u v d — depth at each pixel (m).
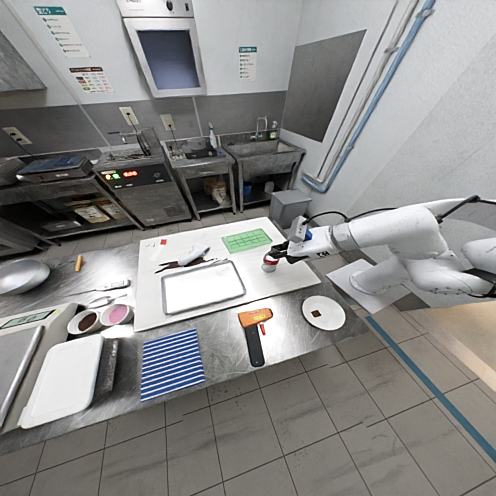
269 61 1.341
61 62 1.091
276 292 0.520
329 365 1.007
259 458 0.772
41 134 1.369
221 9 1.073
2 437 0.343
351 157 1.191
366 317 1.194
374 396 0.904
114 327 0.489
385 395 0.905
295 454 0.776
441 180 0.773
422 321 1.160
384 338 1.097
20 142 1.364
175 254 0.650
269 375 0.984
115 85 1.240
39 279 0.571
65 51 1.058
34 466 0.780
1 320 0.474
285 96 1.578
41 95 1.191
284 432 0.825
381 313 1.210
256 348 0.413
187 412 0.887
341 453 0.773
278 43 1.268
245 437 0.818
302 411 0.874
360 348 1.063
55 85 1.168
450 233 0.808
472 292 0.346
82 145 1.504
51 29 0.981
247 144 1.781
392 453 0.768
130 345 0.454
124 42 1.087
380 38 0.830
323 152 1.406
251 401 0.908
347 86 1.051
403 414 0.853
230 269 0.587
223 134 1.729
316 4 1.052
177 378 0.395
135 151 1.543
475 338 1.078
